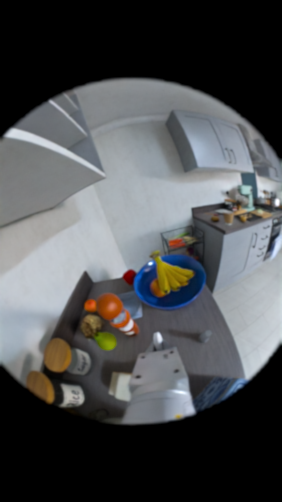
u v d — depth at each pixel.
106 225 1.189
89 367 0.175
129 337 0.285
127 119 0.558
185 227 1.248
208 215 1.007
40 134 0.096
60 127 0.119
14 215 0.166
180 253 1.431
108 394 0.102
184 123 0.402
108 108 0.332
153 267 0.489
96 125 0.552
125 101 0.268
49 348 0.153
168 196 1.079
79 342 0.286
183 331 0.247
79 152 0.277
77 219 0.639
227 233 0.627
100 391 0.110
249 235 0.642
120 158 0.874
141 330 0.299
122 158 0.874
